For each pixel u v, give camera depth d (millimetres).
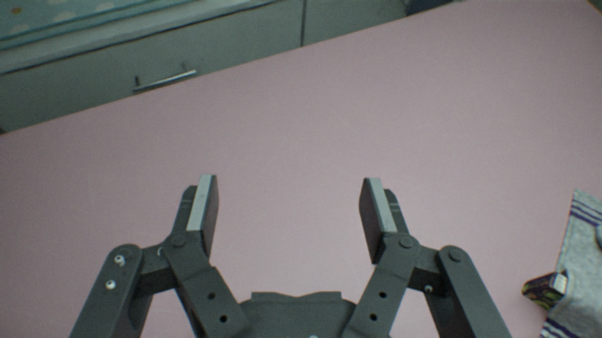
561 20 896
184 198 161
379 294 120
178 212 154
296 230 609
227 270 573
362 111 731
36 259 564
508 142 716
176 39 915
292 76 763
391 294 118
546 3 923
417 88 767
